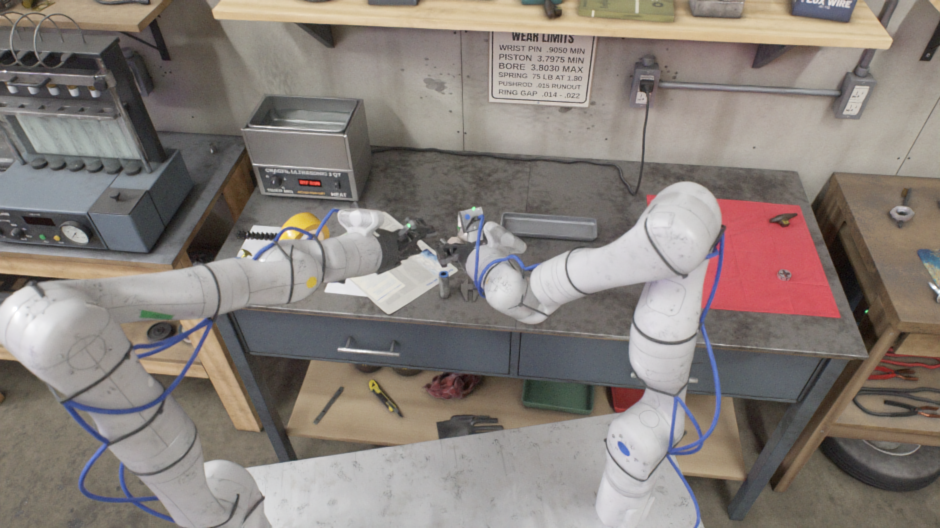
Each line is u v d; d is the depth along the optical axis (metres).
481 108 1.805
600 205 1.721
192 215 1.703
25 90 1.537
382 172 1.829
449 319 1.447
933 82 1.609
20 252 1.609
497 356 1.577
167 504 0.896
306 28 1.529
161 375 2.428
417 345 1.581
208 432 2.257
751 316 1.447
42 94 1.539
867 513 2.041
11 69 1.446
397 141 1.917
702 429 2.008
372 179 1.807
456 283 1.524
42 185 1.588
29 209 1.527
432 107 1.821
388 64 1.741
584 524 1.252
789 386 1.533
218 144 1.931
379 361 1.647
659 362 0.909
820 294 1.491
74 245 1.600
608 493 1.179
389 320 1.492
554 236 1.622
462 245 1.248
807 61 1.607
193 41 1.757
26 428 2.273
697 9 1.379
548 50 1.658
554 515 1.265
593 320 1.442
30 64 1.483
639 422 1.037
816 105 1.688
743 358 1.479
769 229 1.648
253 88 1.842
